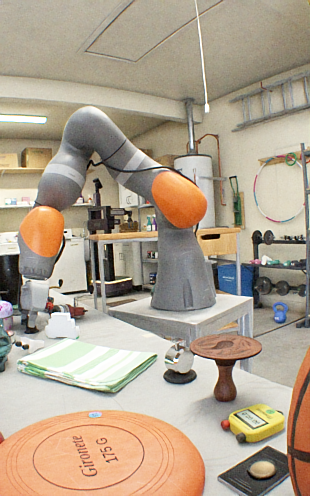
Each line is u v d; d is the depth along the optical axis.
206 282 1.171
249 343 0.487
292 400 0.191
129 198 5.849
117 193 6.660
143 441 0.350
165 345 0.755
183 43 2.791
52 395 0.521
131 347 0.752
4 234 5.321
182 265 1.135
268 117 3.508
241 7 2.149
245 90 3.869
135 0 2.067
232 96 4.061
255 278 3.893
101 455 0.323
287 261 3.315
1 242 5.272
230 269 3.990
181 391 0.527
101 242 2.138
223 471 0.320
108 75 3.421
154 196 1.096
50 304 1.111
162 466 0.305
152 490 0.269
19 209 5.603
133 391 0.535
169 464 0.309
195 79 3.639
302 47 2.722
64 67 3.112
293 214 3.530
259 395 0.490
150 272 5.593
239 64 3.227
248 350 0.459
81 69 3.207
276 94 3.499
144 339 0.805
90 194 6.340
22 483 0.266
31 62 2.890
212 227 4.264
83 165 1.027
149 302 1.276
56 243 0.935
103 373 0.588
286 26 2.369
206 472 0.322
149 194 1.102
